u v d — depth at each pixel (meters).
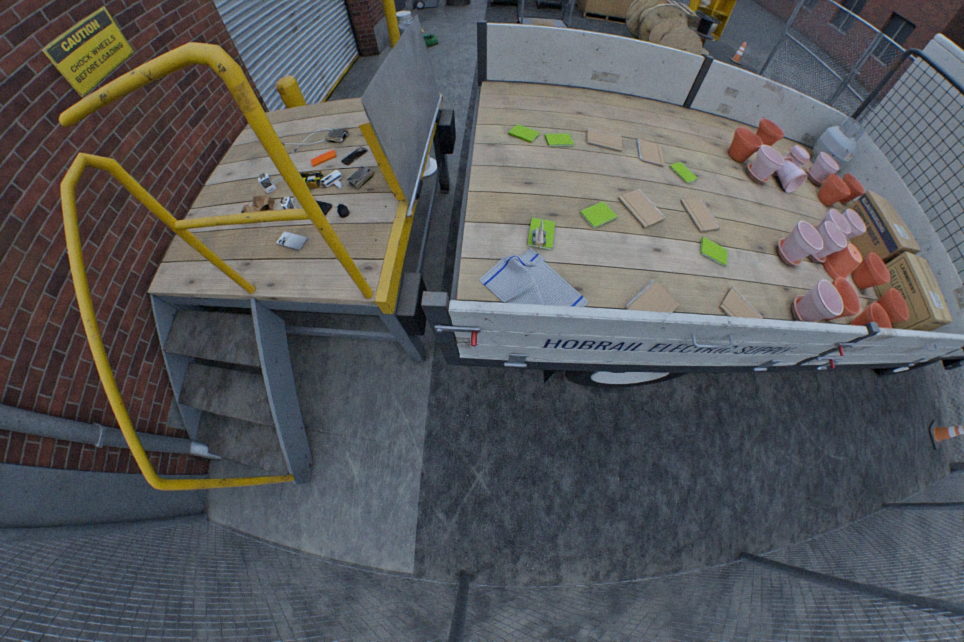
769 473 1.602
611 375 1.750
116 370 1.068
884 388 1.750
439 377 1.957
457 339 0.928
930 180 0.885
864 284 1.158
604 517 1.589
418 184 1.453
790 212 1.426
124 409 0.605
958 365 1.228
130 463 1.087
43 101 0.513
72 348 0.829
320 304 1.254
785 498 1.515
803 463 1.597
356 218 1.373
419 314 1.400
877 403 1.703
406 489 1.680
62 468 0.707
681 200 1.402
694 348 0.892
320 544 1.525
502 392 1.914
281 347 1.454
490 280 1.221
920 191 1.020
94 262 0.928
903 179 1.137
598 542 1.530
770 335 0.757
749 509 1.520
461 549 1.539
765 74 4.074
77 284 0.470
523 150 1.551
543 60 1.718
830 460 1.574
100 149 0.850
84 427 0.814
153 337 1.312
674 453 1.718
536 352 0.999
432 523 1.600
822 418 1.715
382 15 3.745
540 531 1.573
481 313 0.734
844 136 1.354
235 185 1.537
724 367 1.099
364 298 1.200
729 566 1.297
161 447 1.242
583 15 4.783
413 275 1.390
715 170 1.538
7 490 0.435
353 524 1.586
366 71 3.720
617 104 1.789
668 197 1.422
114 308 1.059
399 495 1.665
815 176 1.531
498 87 1.850
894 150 1.160
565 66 1.738
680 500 1.595
